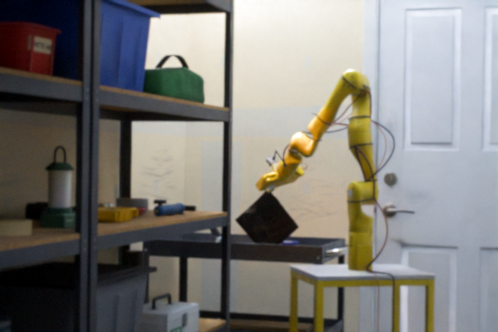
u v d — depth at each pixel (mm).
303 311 4406
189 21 4569
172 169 4428
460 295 4198
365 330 4308
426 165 4240
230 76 3703
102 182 3734
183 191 4566
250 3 4478
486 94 4168
